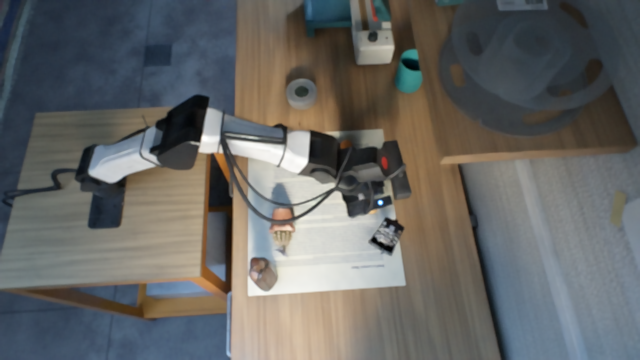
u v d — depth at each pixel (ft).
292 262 3.045
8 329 5.477
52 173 2.948
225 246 5.096
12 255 2.954
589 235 2.039
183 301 5.154
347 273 3.015
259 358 2.789
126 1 7.790
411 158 3.390
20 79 7.073
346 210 3.207
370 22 3.774
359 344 2.826
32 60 7.234
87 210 3.090
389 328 2.867
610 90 1.804
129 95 6.952
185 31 7.506
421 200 3.244
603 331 1.980
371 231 3.141
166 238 3.007
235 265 3.037
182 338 5.441
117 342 5.419
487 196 3.162
